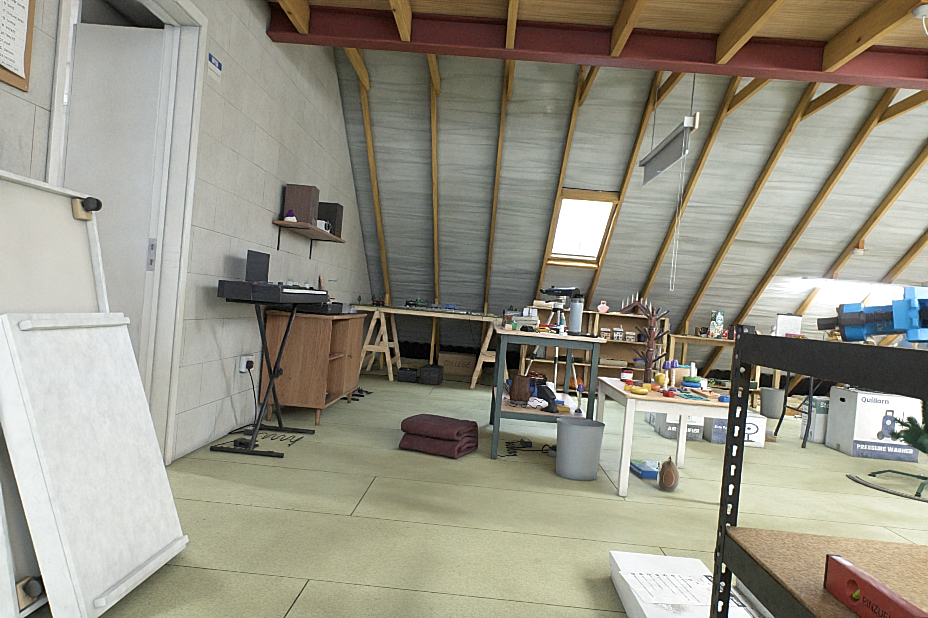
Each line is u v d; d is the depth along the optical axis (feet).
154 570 6.075
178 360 9.992
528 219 22.101
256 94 12.311
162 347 9.851
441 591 6.419
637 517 9.412
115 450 5.978
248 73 11.839
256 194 12.767
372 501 9.070
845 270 22.701
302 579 6.413
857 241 21.136
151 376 9.837
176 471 9.677
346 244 21.120
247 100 11.903
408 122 19.198
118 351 6.449
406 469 10.958
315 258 17.509
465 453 12.334
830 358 3.015
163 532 6.382
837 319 3.630
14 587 5.030
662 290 24.578
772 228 21.369
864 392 15.951
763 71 12.237
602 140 19.069
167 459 9.919
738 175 19.678
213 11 10.231
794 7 10.945
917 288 3.242
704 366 28.722
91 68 10.763
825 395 29.688
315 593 6.138
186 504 8.280
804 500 11.234
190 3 9.383
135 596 5.776
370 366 25.183
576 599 6.507
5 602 4.999
